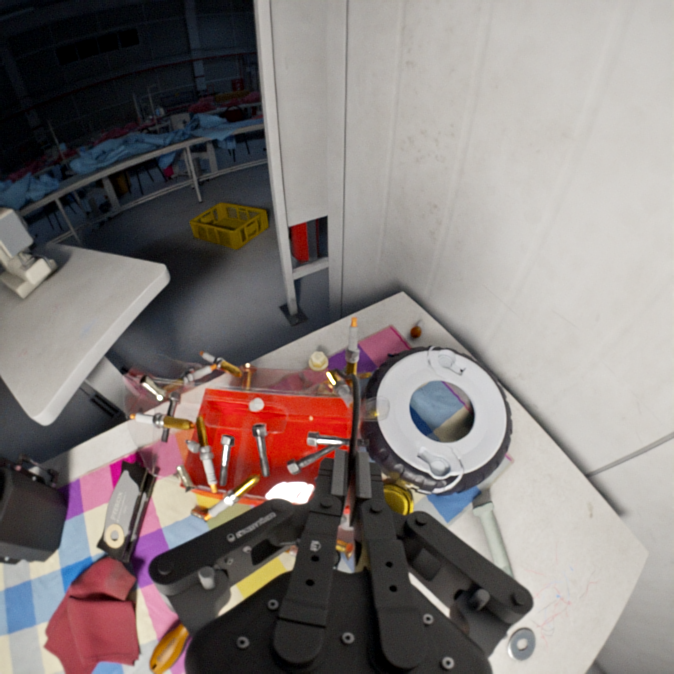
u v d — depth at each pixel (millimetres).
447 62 339
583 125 234
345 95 591
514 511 323
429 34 326
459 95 363
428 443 363
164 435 222
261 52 627
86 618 177
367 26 406
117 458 362
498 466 337
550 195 331
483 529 303
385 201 687
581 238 316
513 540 295
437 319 718
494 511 328
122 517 277
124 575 228
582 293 349
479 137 383
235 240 2038
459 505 339
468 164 433
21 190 1519
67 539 257
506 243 447
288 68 726
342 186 817
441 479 323
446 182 498
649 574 284
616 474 356
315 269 1485
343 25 448
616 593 205
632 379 304
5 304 634
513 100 295
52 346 513
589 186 270
